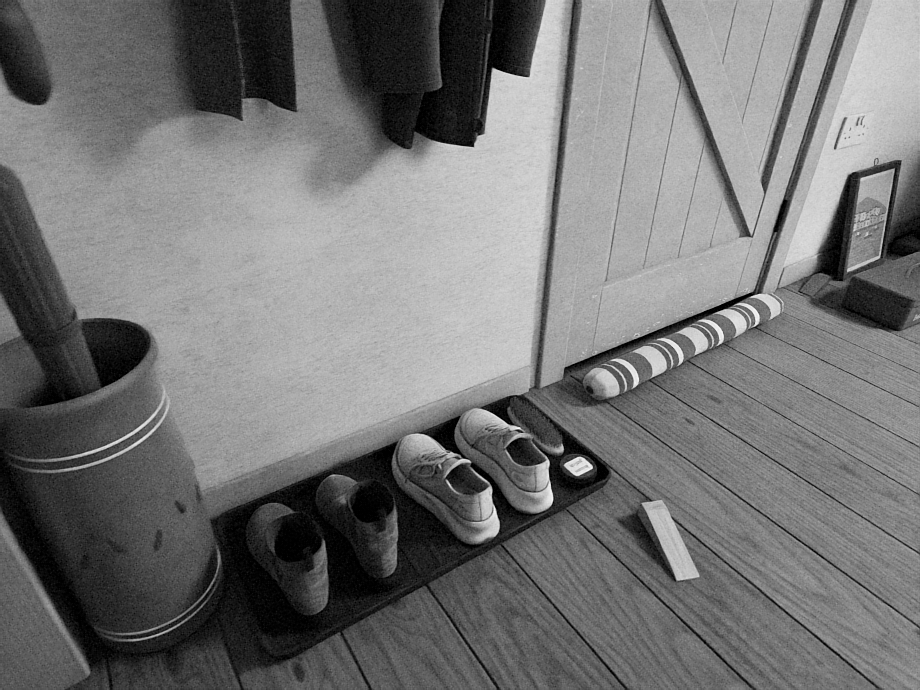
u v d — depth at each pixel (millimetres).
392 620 916
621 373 1366
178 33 717
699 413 1352
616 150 1220
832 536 1063
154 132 750
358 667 866
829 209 1848
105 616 804
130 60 703
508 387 1362
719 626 915
